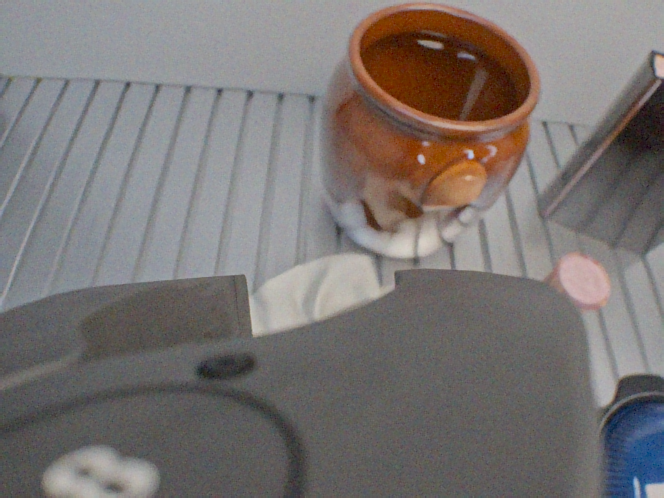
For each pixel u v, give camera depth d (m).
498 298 0.055
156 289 0.080
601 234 0.585
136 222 0.543
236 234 0.548
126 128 0.615
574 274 0.407
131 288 0.076
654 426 0.363
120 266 0.512
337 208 0.511
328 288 0.479
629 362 0.512
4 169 0.563
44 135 0.597
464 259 0.561
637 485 0.338
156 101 0.646
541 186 0.634
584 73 0.622
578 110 0.682
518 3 0.538
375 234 0.496
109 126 0.620
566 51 0.593
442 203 0.396
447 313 0.050
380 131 0.395
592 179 0.524
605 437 0.379
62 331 0.053
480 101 0.533
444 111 0.577
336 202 0.502
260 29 0.584
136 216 0.547
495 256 0.567
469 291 0.059
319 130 0.476
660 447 0.349
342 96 0.418
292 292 0.493
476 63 0.501
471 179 0.377
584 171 0.520
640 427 0.366
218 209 0.563
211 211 0.560
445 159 0.390
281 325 0.476
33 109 0.618
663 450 0.347
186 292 0.088
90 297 0.069
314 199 0.584
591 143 0.501
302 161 0.614
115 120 0.636
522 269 0.571
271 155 0.630
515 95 0.470
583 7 0.535
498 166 0.406
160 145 0.605
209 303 0.094
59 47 0.606
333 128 0.431
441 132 0.368
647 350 0.521
